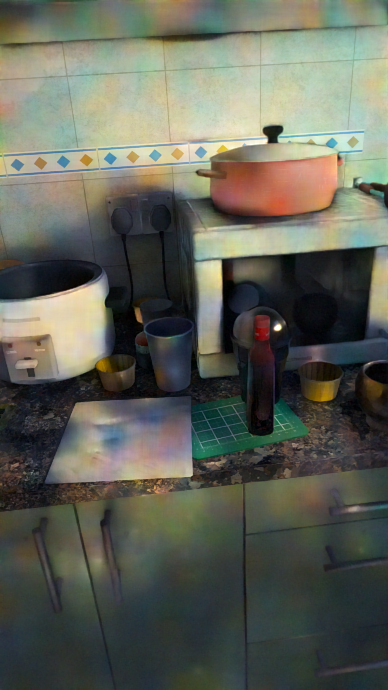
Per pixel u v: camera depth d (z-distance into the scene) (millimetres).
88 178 1025
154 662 848
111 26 809
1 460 663
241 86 978
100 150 1003
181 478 618
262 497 701
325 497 714
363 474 702
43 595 744
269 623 833
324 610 833
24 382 825
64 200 1040
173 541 722
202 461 636
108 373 795
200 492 684
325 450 642
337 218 743
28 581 727
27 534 685
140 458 646
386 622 868
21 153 990
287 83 985
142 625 800
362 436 665
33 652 801
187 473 613
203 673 878
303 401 755
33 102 952
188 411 737
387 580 815
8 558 702
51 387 844
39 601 749
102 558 722
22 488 608
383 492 722
